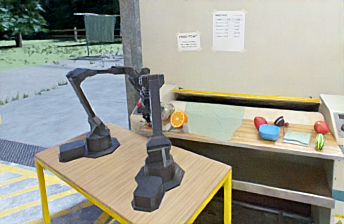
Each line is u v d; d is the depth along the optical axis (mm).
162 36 1974
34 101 4744
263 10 1688
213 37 1835
